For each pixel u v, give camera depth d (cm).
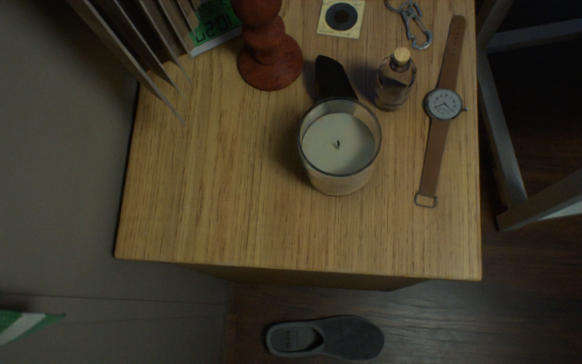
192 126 59.1
